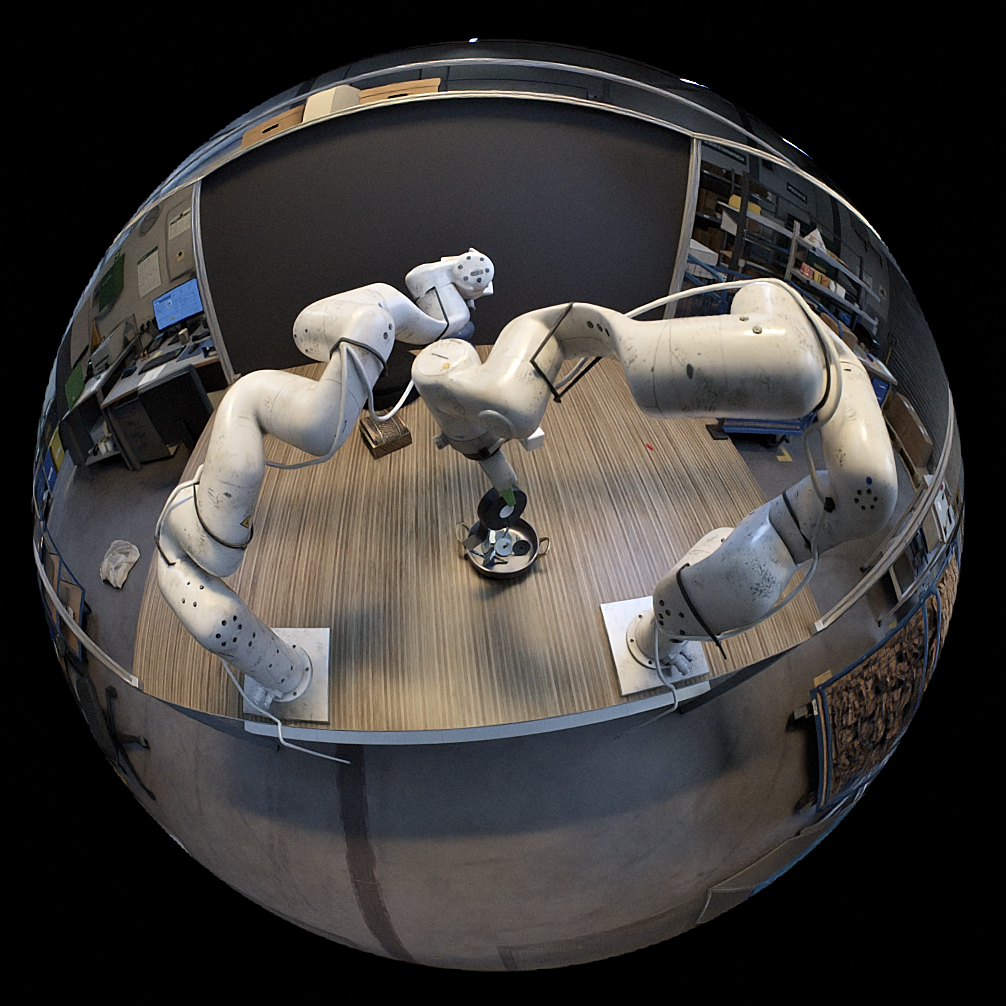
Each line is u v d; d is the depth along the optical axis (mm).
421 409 1149
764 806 1012
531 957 530
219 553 404
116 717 995
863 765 546
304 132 615
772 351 221
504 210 1005
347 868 917
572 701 658
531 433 393
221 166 560
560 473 1001
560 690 672
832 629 1546
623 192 956
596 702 656
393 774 1231
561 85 2350
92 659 1160
